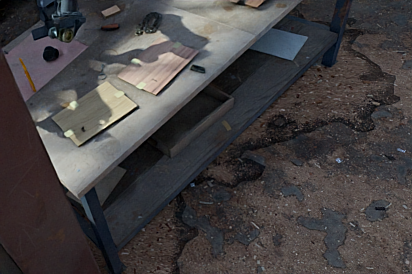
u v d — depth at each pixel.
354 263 1.542
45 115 1.487
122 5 1.786
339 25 1.971
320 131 1.932
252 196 1.830
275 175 1.860
